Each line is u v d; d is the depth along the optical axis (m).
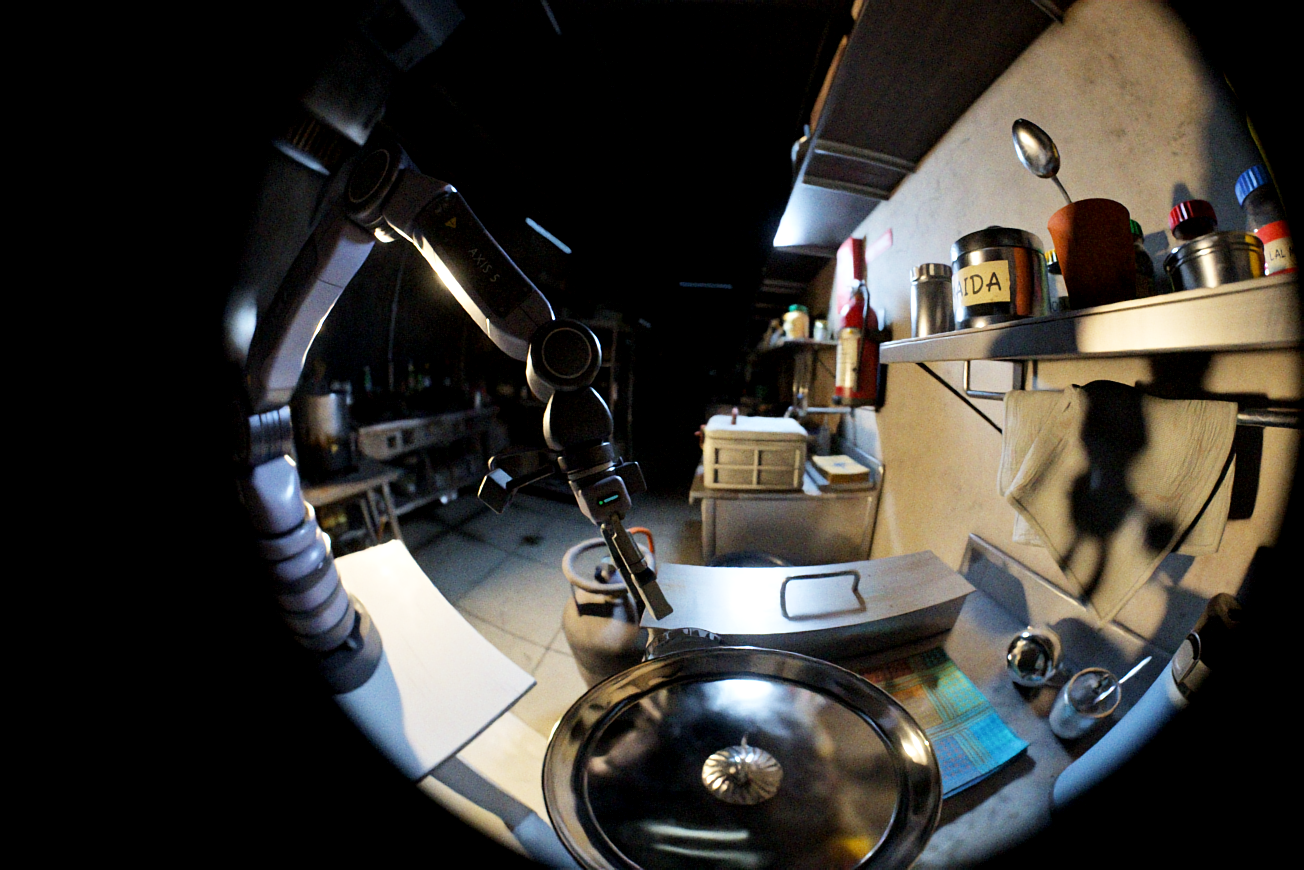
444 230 0.139
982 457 0.507
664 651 0.203
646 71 1.522
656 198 3.554
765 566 0.881
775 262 1.790
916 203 0.774
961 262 0.263
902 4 0.251
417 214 0.121
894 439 0.887
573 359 0.196
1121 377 0.223
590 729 0.069
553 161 2.437
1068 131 0.236
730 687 0.126
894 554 0.769
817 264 1.770
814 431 1.590
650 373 7.513
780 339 1.401
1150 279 0.132
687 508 2.438
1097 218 0.112
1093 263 0.123
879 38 0.347
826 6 0.799
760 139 2.440
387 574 0.178
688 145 2.521
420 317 1.402
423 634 0.137
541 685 0.508
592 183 3.027
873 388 0.959
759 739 0.082
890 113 0.560
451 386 1.821
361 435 0.564
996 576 0.371
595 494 0.183
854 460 1.144
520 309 0.181
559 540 1.560
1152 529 0.078
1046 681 0.120
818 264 1.768
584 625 0.487
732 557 0.715
